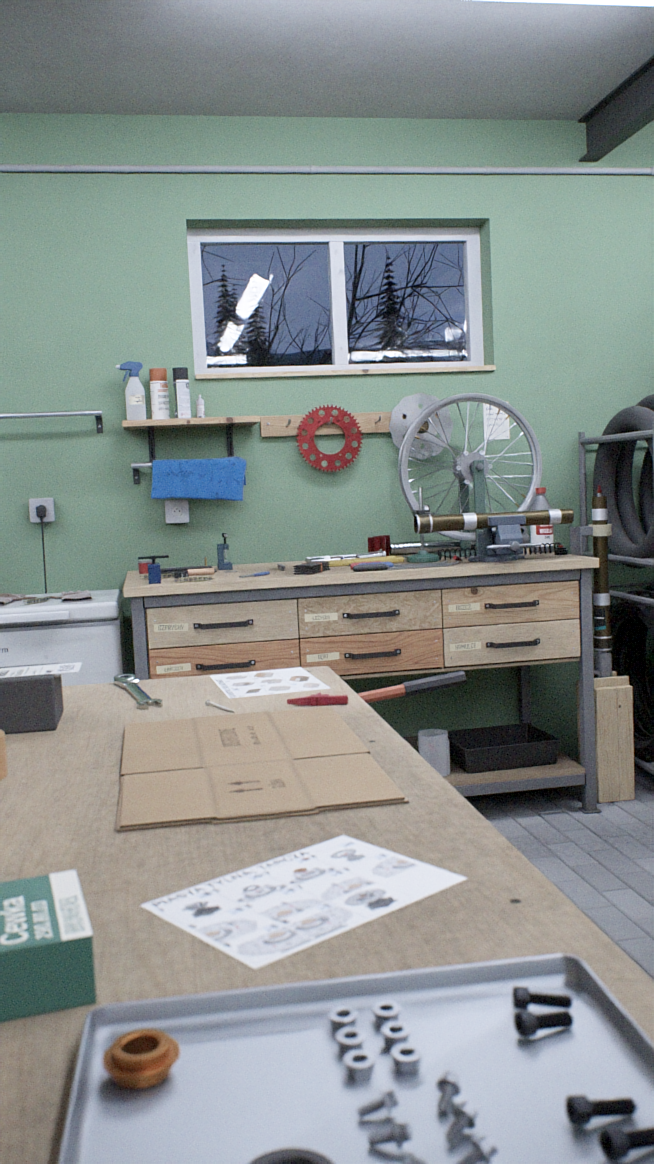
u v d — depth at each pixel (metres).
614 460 4.069
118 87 3.557
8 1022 0.626
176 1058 0.552
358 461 4.068
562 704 4.297
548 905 0.758
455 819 0.959
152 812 0.999
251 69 3.457
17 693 1.386
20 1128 0.520
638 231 4.190
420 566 3.462
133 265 3.862
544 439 4.192
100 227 3.831
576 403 4.203
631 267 4.197
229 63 3.400
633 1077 0.534
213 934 0.734
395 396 4.072
